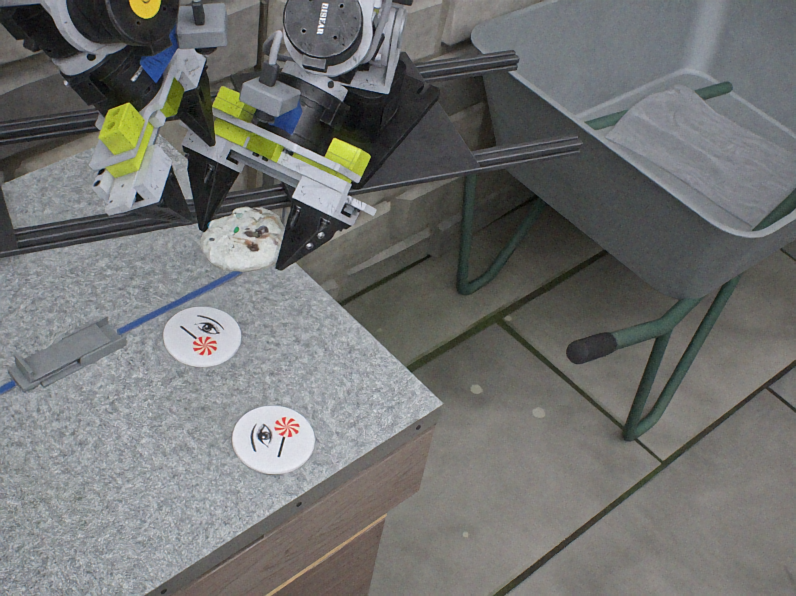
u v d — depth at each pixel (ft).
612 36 7.695
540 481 7.285
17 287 4.035
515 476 7.286
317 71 3.202
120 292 4.079
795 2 7.919
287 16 3.127
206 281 4.163
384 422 3.853
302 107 3.379
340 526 4.001
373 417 3.860
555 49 7.350
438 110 4.827
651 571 6.956
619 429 7.635
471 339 7.988
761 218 7.339
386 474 3.991
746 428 7.774
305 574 4.236
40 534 3.428
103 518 3.489
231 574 3.657
